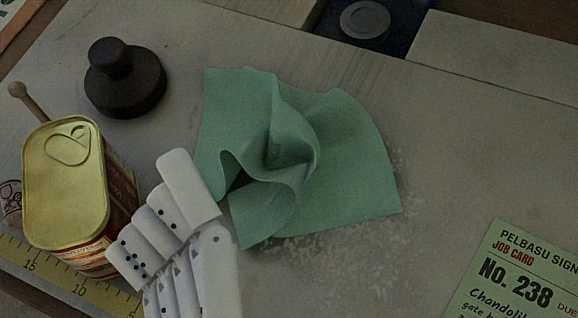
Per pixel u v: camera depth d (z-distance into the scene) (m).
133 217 0.287
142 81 0.501
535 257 0.409
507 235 0.419
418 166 0.457
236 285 0.192
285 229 0.435
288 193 0.430
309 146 0.433
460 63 0.499
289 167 0.451
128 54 0.484
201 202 0.196
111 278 0.443
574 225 0.419
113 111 0.499
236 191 0.450
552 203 0.429
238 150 0.417
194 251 0.274
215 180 0.471
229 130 0.493
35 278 0.451
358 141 0.465
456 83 0.490
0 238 0.472
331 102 0.457
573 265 0.402
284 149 0.448
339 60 0.517
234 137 0.490
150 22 0.568
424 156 0.460
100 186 0.390
